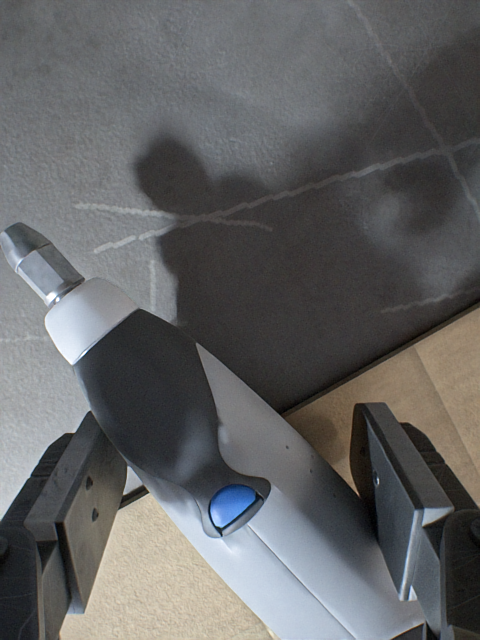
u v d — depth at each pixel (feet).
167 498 0.274
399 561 0.255
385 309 0.382
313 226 0.371
